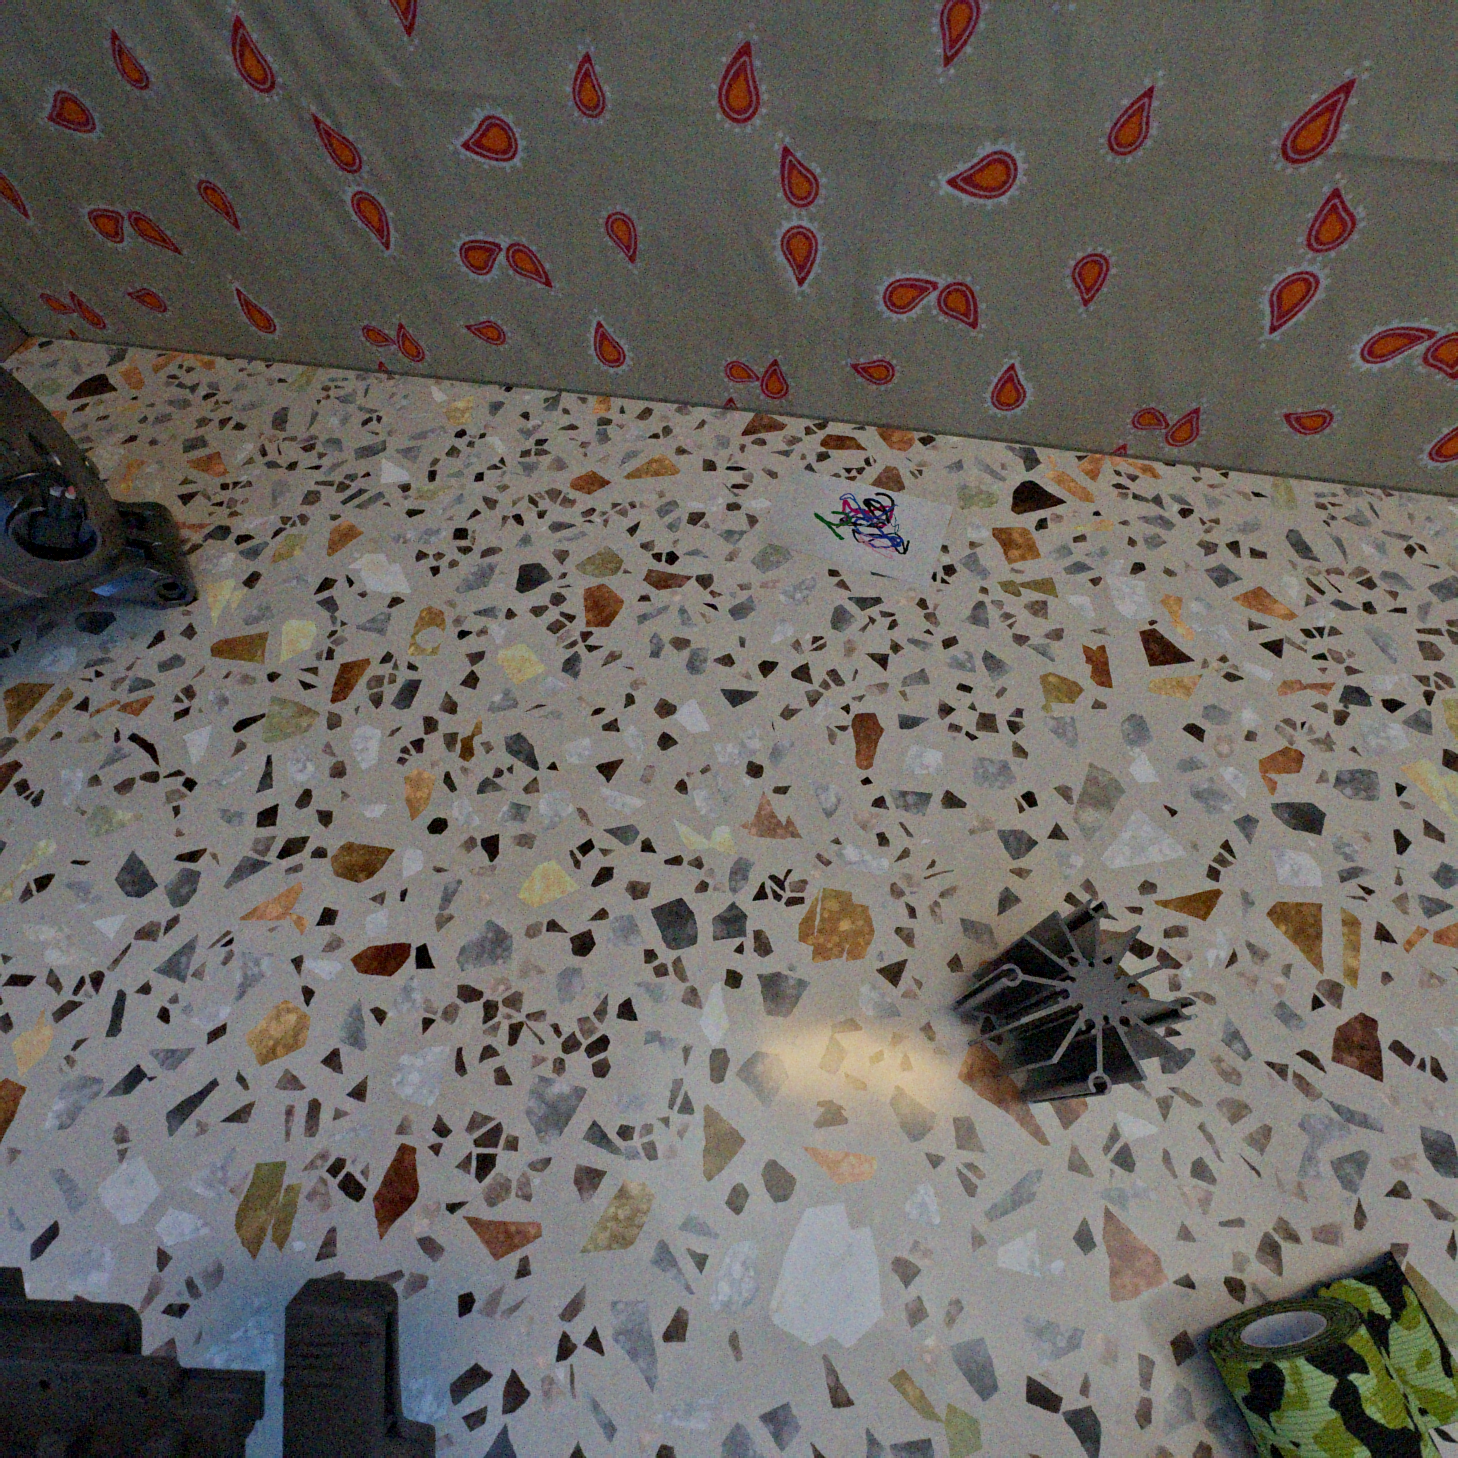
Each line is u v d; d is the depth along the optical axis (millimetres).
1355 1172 325
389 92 418
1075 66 353
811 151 404
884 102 379
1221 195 386
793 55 370
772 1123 339
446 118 424
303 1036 361
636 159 424
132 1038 362
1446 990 359
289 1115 344
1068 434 525
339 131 441
